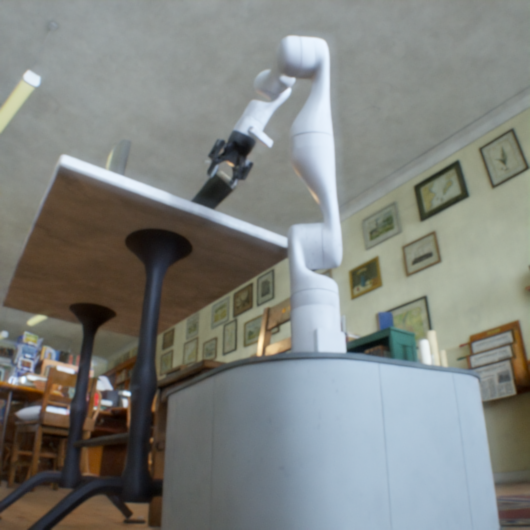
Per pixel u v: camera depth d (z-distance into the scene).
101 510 1.638
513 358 3.368
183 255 1.094
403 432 0.523
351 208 5.914
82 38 3.532
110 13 3.337
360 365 0.531
